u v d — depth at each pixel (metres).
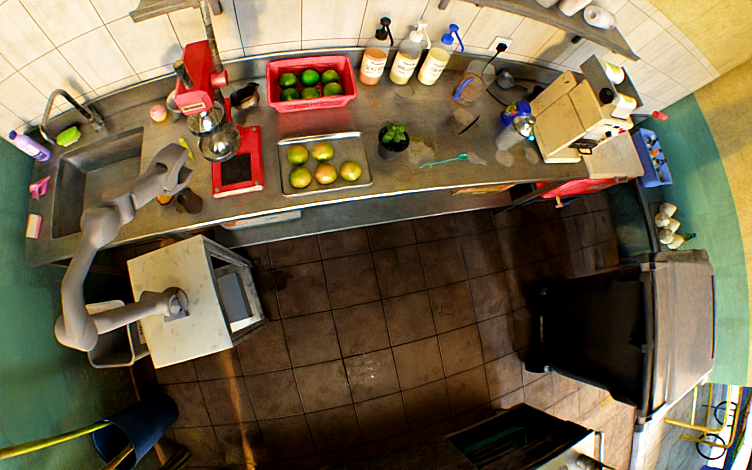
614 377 1.082
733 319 1.138
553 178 1.116
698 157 1.333
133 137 0.828
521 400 1.814
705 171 1.300
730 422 2.936
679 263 0.916
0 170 0.500
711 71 0.900
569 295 1.484
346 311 1.677
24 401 0.469
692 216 1.490
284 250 1.659
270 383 1.511
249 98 0.872
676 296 0.891
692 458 2.216
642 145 1.537
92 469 0.669
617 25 0.758
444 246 1.871
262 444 1.425
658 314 0.880
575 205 2.214
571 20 0.641
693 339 0.866
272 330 1.569
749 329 0.983
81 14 0.346
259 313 1.441
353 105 0.967
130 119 0.781
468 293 1.855
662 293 0.904
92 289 1.137
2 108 0.386
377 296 1.729
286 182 0.869
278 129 0.895
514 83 1.113
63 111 0.613
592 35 0.642
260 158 0.849
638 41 0.830
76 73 0.512
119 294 1.376
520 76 1.168
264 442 1.433
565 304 1.506
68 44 0.400
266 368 1.523
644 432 1.960
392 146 0.882
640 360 0.946
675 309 0.886
